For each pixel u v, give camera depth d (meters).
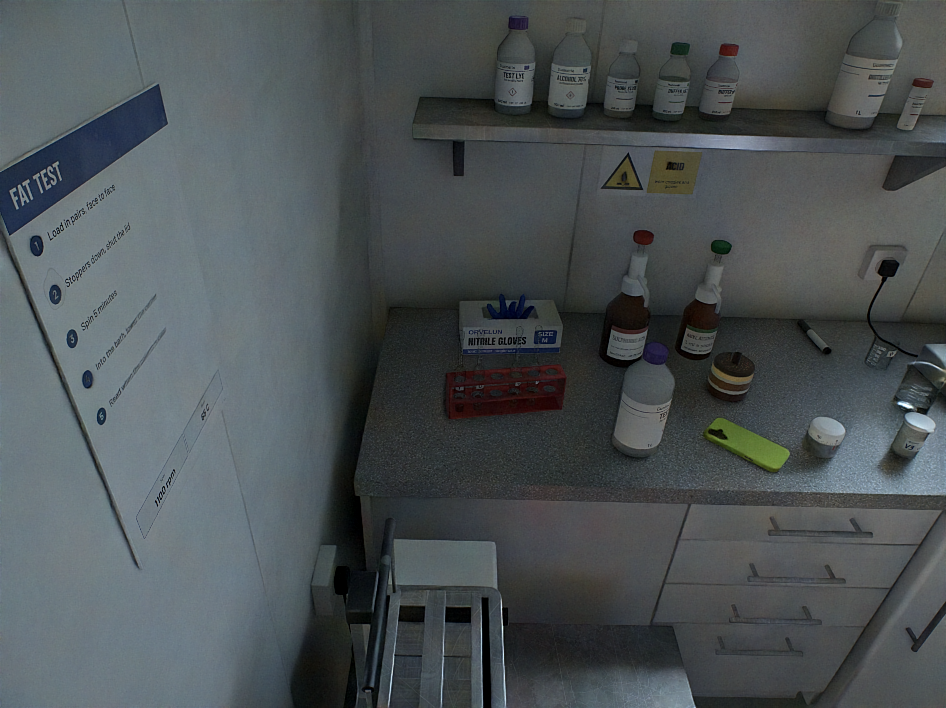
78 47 0.389
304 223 0.954
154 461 0.494
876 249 1.606
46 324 0.360
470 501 1.252
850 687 1.563
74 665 0.403
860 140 1.261
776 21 1.340
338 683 1.357
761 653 1.476
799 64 1.387
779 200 1.560
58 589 0.385
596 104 1.417
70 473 0.393
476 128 1.250
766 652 1.477
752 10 1.328
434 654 0.870
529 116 1.315
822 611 1.454
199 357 0.573
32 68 0.349
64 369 0.378
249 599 0.747
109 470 0.430
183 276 0.536
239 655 0.717
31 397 0.355
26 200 0.341
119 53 0.435
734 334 1.619
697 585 1.401
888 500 1.191
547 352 1.521
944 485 1.205
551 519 1.281
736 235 1.612
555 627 1.258
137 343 0.463
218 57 0.608
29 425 0.355
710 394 1.411
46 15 0.359
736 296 1.711
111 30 0.424
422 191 1.549
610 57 1.379
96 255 0.408
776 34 1.354
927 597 1.358
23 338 0.348
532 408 1.345
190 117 0.550
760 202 1.563
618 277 1.680
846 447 1.284
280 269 0.835
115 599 0.450
